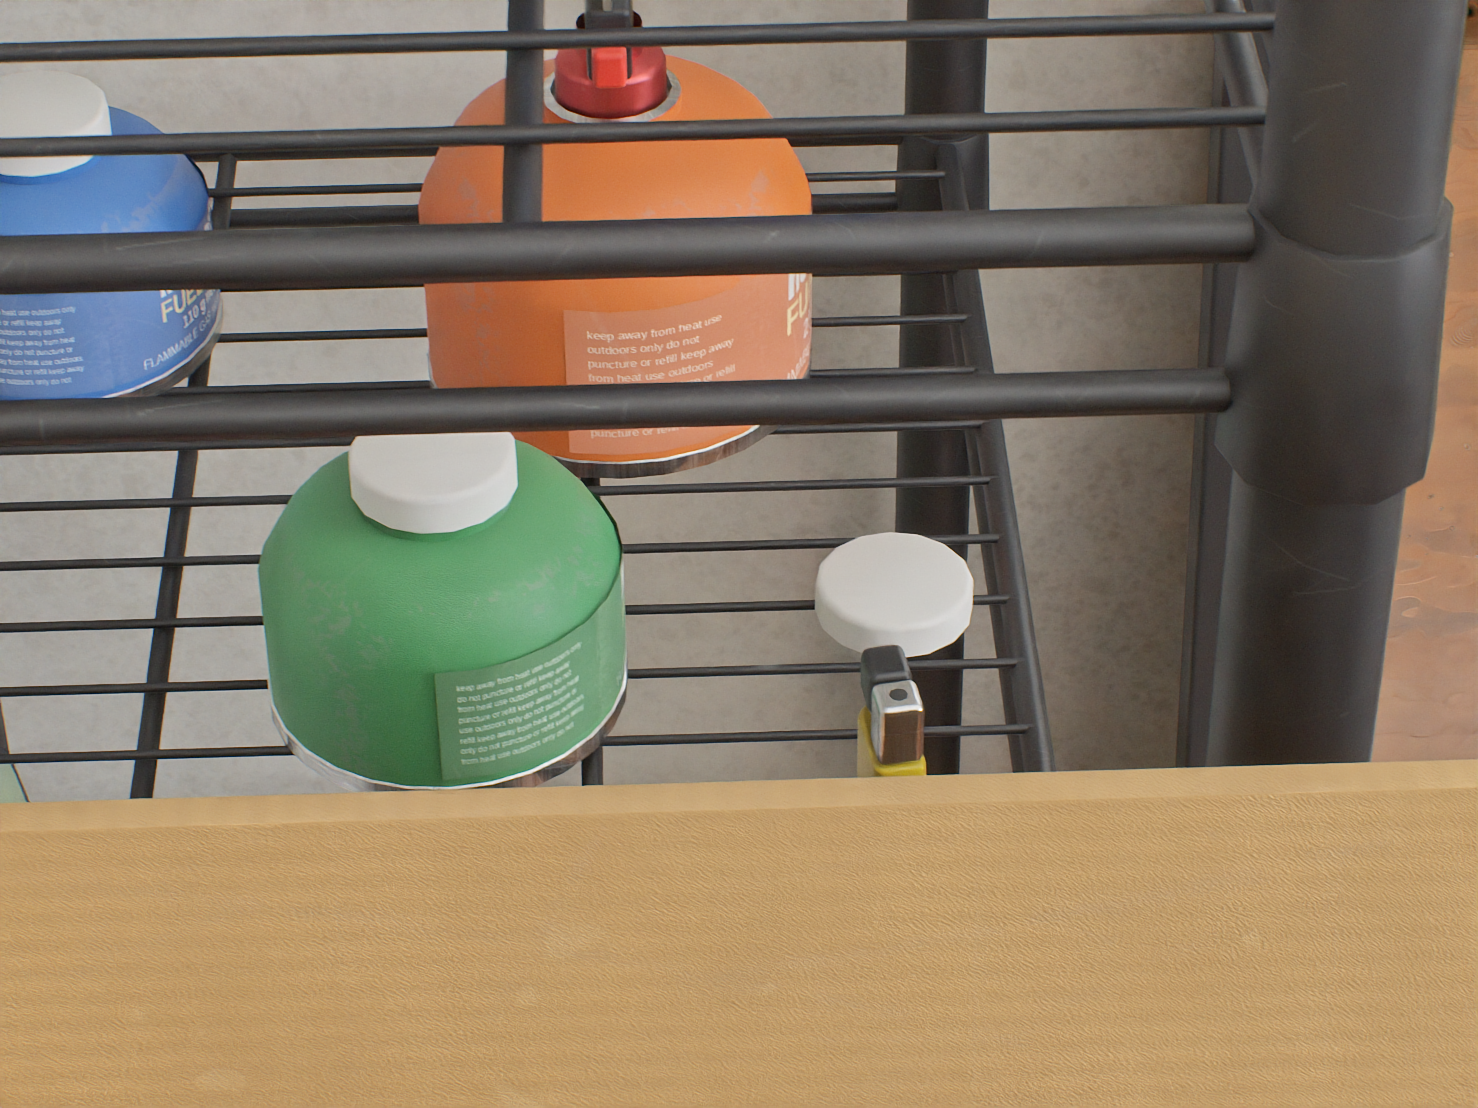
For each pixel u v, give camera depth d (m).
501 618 0.886
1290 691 0.535
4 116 1.020
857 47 1.203
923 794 0.464
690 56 1.202
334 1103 0.488
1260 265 0.497
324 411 0.511
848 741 1.385
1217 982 0.481
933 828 0.465
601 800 0.464
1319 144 0.481
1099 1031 0.486
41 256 0.493
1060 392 0.513
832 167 1.230
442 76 1.203
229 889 0.466
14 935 0.469
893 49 1.204
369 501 0.891
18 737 1.369
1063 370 1.284
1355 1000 0.484
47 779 1.382
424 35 0.536
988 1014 0.483
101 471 1.296
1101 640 1.360
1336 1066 0.491
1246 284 0.503
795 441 1.299
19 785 1.260
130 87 1.202
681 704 1.371
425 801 0.464
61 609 1.333
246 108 1.208
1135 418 1.298
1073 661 1.365
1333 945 0.479
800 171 1.022
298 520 0.907
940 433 1.219
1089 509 1.322
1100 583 1.343
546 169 0.984
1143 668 1.369
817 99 1.214
